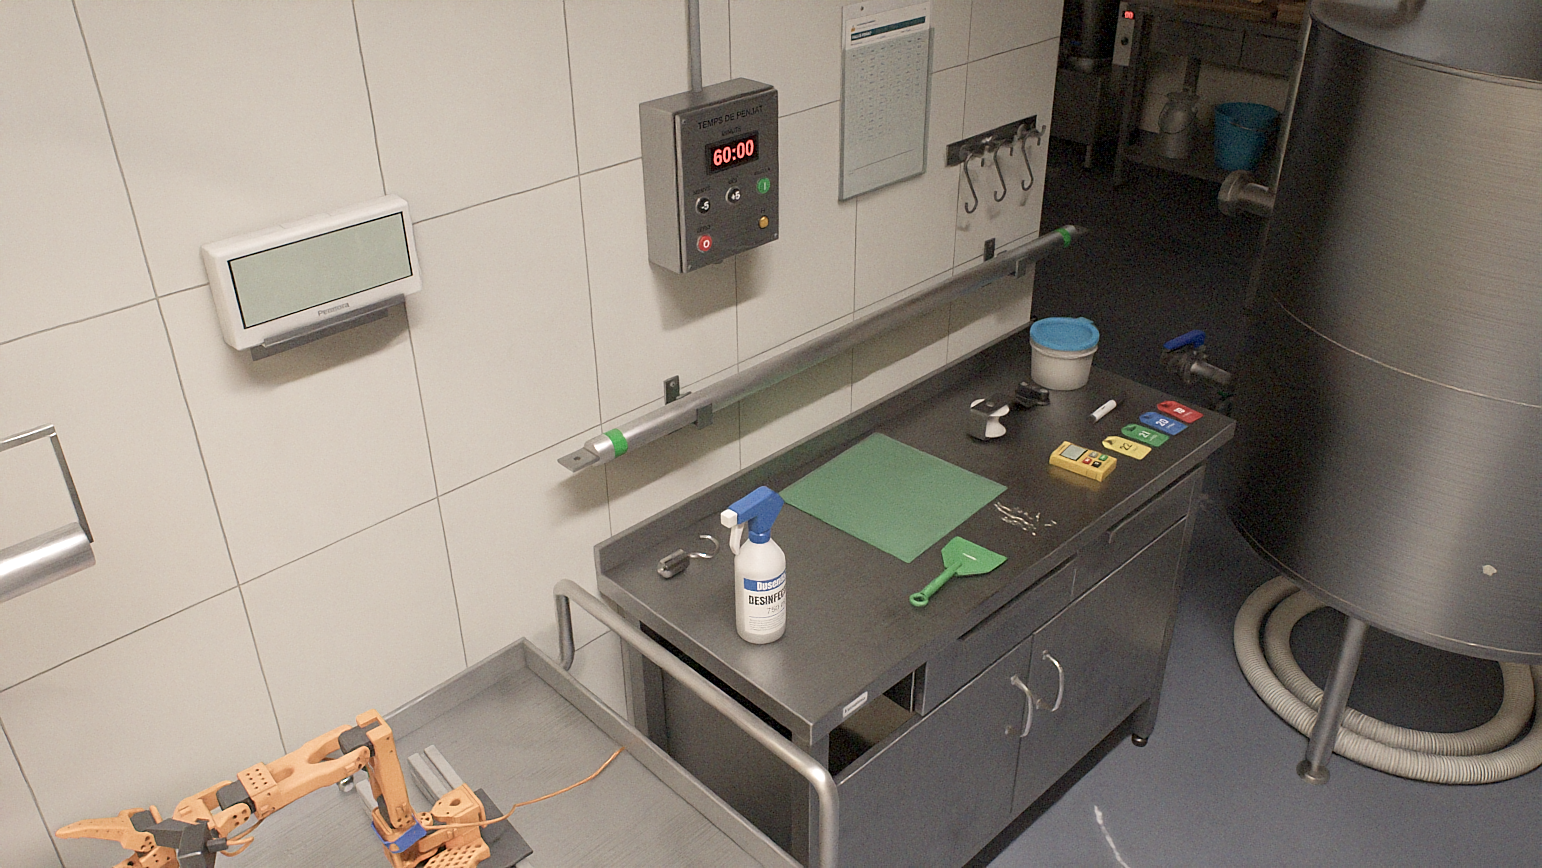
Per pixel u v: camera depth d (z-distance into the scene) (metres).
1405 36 2.179
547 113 1.637
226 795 1.300
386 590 1.735
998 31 2.256
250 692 1.638
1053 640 2.251
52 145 1.239
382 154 1.493
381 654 1.770
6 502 1.332
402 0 1.440
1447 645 2.399
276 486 1.554
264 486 1.543
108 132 1.271
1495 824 2.629
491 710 1.825
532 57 1.590
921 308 2.261
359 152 1.471
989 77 2.287
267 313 1.408
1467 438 2.207
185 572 1.509
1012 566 2.013
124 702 1.515
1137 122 6.560
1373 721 2.812
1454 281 2.117
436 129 1.531
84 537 1.052
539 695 1.849
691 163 1.731
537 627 1.974
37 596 1.392
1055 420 2.422
